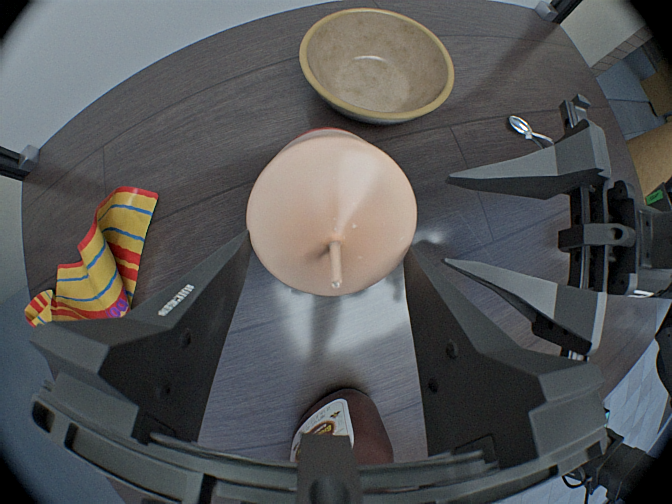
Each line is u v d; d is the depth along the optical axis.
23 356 0.997
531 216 0.307
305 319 0.299
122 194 0.286
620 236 0.080
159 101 0.310
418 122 0.311
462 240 0.305
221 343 0.089
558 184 0.107
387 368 0.297
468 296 0.302
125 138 0.307
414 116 0.240
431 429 0.078
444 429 0.070
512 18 0.327
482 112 0.313
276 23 0.317
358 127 0.309
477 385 0.059
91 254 0.224
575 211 0.107
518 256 0.305
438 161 0.309
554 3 0.286
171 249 0.301
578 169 0.086
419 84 0.291
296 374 0.296
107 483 0.966
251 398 0.294
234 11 0.286
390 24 0.261
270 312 0.299
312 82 0.240
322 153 0.091
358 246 0.101
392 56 0.298
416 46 0.271
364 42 0.289
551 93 0.318
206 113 0.309
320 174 0.092
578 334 0.080
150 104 0.310
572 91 0.321
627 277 0.072
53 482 0.926
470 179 0.115
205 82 0.311
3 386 0.968
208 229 0.302
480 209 0.307
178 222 0.302
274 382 0.295
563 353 0.102
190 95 0.310
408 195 0.100
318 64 0.276
